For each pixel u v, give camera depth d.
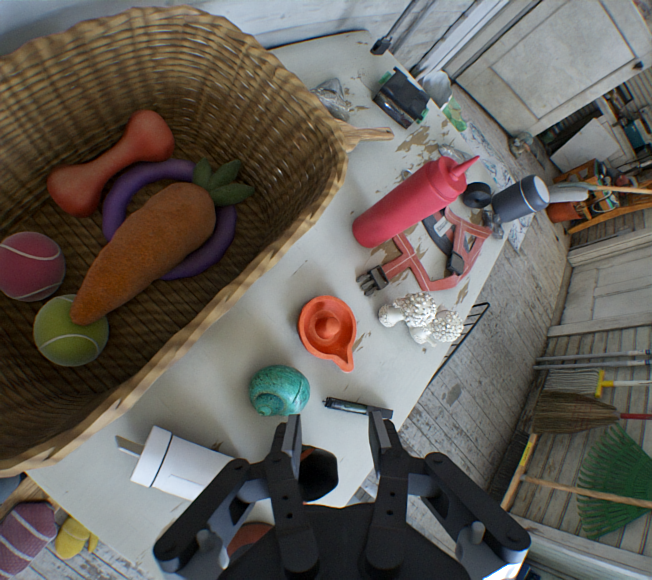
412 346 0.439
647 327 1.223
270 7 0.364
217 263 0.334
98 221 0.287
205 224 0.270
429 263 0.490
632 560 0.617
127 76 0.227
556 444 1.212
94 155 0.273
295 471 0.143
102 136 0.264
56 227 0.266
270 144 0.292
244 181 0.359
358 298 0.415
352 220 0.438
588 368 1.379
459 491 0.104
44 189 0.247
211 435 0.302
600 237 2.050
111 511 0.242
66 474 0.232
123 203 0.282
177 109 0.300
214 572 0.082
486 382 1.427
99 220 0.288
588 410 1.095
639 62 1.227
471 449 1.301
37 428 0.155
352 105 0.496
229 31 0.217
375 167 0.483
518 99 1.876
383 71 0.566
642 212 1.805
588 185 1.823
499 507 0.093
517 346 1.609
